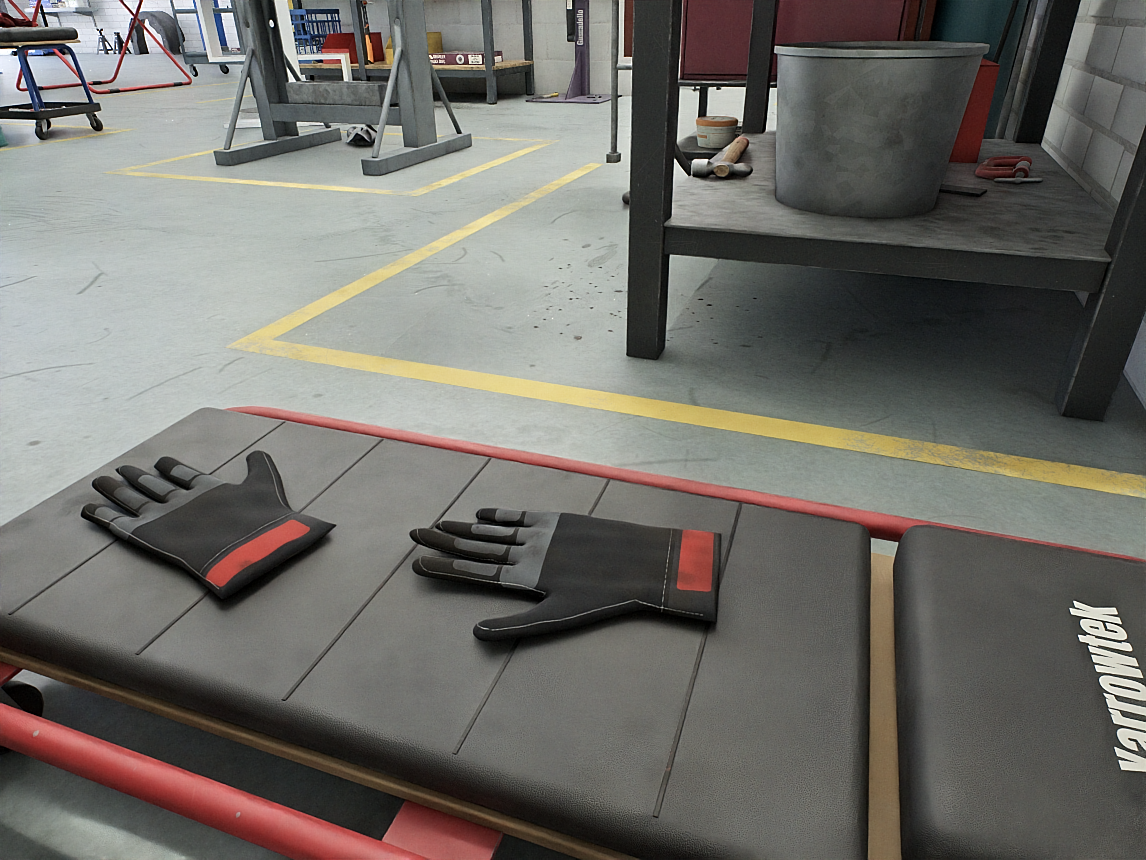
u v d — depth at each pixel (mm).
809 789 375
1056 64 1498
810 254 977
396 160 2500
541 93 4783
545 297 1375
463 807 402
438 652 459
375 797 501
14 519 589
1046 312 1273
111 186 2344
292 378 1082
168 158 2797
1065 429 922
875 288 1393
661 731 407
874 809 397
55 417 986
